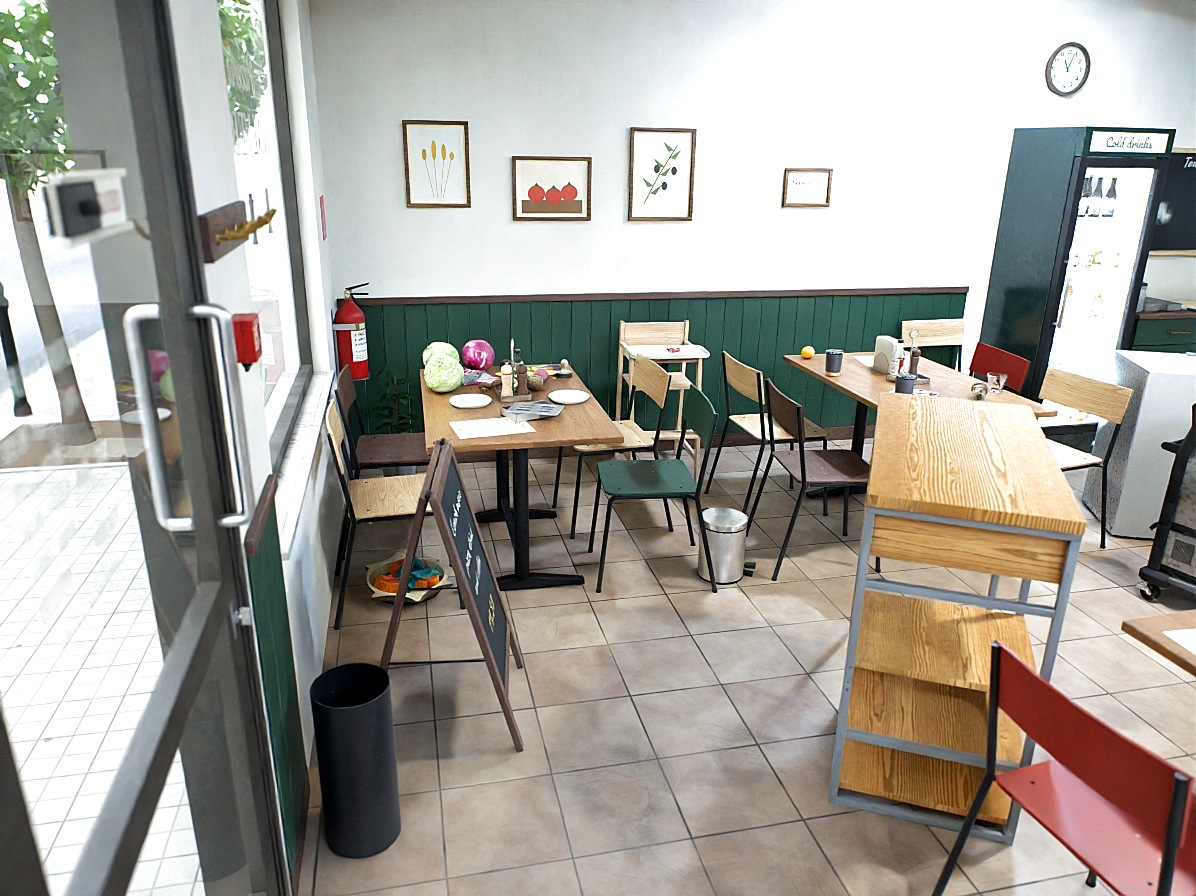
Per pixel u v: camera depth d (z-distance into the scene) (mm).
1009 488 2221
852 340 5463
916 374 4189
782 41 4767
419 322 4817
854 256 5288
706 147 4865
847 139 5034
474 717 2861
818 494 4710
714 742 2761
